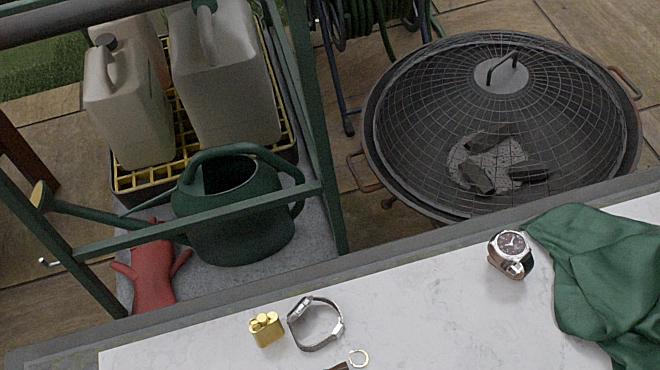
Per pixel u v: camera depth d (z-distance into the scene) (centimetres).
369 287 81.2
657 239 72.3
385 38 161.8
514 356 73.2
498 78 114.5
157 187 142.3
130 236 109.8
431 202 115.1
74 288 155.4
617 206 83.4
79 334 85.2
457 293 79.0
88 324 148.7
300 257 134.3
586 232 80.0
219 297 85.7
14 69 215.8
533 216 85.0
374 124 128.8
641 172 88.5
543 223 82.6
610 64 176.3
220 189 134.6
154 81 141.3
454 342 75.2
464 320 76.7
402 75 137.3
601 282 74.4
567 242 80.3
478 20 195.5
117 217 124.0
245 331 79.9
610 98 124.6
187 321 82.3
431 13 200.7
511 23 192.5
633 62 175.4
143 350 80.3
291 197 111.0
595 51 180.2
